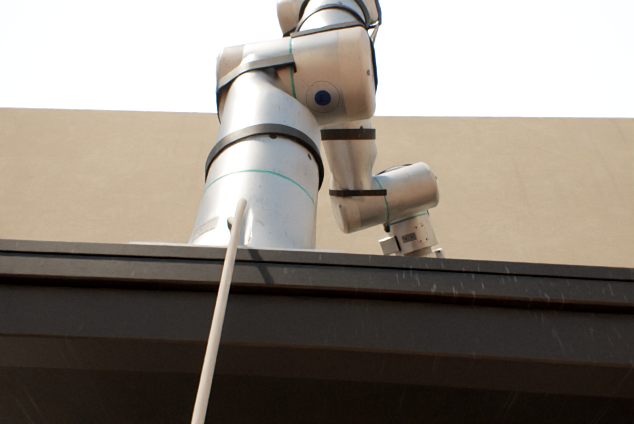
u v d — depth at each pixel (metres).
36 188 2.532
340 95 0.727
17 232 2.352
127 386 0.546
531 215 2.377
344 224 1.158
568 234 2.302
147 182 2.551
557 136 2.733
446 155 2.651
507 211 2.395
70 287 0.437
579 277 0.438
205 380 0.324
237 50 0.756
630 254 2.228
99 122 2.860
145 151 2.701
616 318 0.426
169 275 0.433
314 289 0.429
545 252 2.239
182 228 2.353
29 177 2.583
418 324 0.418
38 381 0.546
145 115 2.898
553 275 0.438
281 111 0.649
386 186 1.162
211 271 0.436
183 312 0.423
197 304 0.427
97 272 0.435
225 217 0.531
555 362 0.401
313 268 0.440
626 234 2.299
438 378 0.424
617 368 0.401
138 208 2.438
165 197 2.482
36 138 2.776
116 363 0.430
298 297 0.433
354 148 1.131
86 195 2.498
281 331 0.412
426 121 2.834
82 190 2.520
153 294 0.433
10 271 0.435
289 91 0.731
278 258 0.445
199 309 0.424
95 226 2.369
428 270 0.460
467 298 0.427
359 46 0.717
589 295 0.427
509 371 0.412
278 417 0.579
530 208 2.405
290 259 0.444
